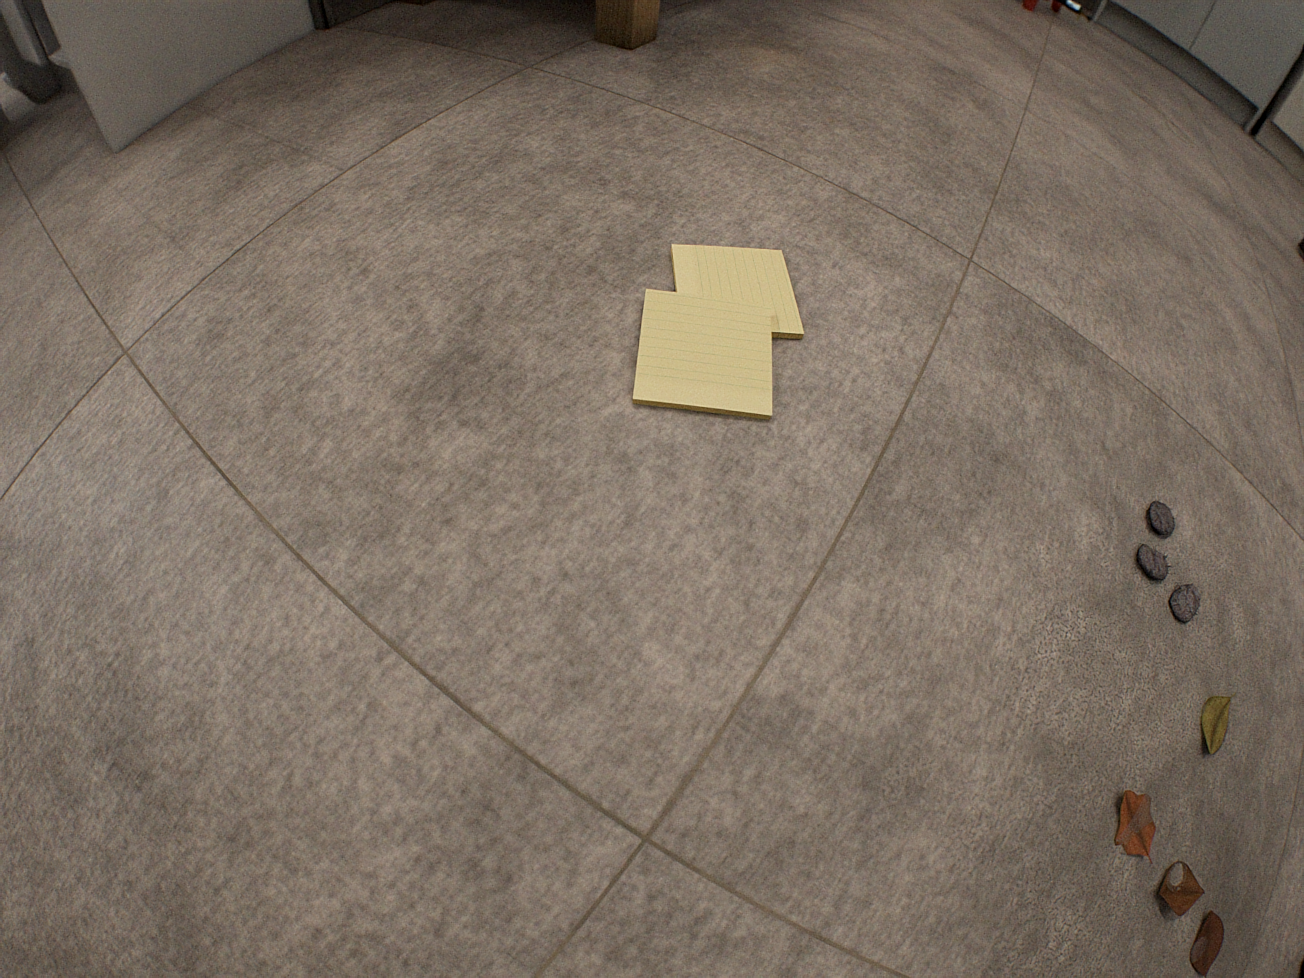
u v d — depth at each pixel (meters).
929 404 0.452
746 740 0.329
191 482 0.378
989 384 0.468
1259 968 0.203
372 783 0.300
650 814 0.306
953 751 0.327
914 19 0.969
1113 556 0.398
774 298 0.480
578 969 0.259
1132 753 0.321
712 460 0.413
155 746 0.288
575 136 0.594
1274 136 1.291
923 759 0.325
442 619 0.350
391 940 0.256
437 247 0.498
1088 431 0.456
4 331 0.442
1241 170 1.033
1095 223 0.637
